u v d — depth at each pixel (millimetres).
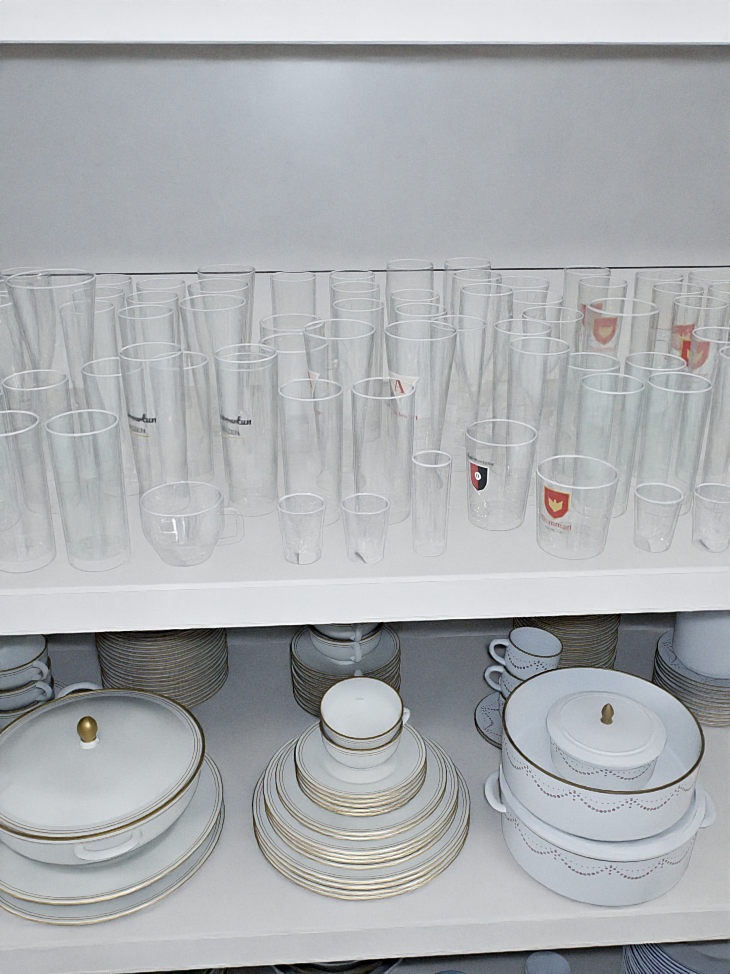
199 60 1210
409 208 1304
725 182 1318
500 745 1306
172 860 1086
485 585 895
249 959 1071
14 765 1099
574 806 1025
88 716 1116
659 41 700
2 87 1208
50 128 1231
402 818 1102
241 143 1255
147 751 1118
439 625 1588
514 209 1314
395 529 975
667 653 1415
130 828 1035
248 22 681
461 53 1227
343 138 1260
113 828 1032
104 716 1173
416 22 689
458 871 1141
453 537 959
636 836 1033
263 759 1320
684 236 1345
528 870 1117
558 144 1282
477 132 1269
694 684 1352
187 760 1126
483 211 1312
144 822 1044
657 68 1251
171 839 1121
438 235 1321
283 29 684
